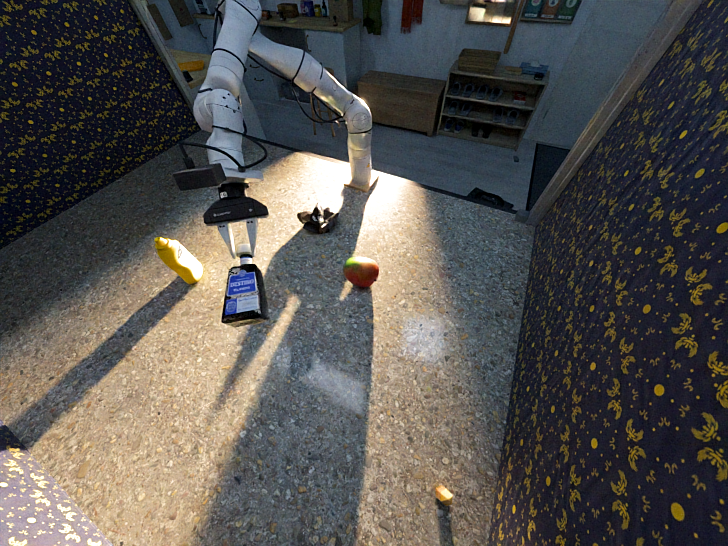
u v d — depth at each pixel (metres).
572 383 0.431
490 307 0.791
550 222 0.837
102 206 1.123
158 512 0.537
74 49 0.984
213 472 0.574
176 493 0.554
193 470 0.577
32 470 0.563
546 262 0.743
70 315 0.814
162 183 1.210
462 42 2.450
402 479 0.558
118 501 0.549
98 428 0.630
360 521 0.521
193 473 0.574
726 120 0.330
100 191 1.187
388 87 2.662
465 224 1.001
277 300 0.826
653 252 0.366
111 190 1.189
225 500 0.546
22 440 0.619
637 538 0.250
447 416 0.625
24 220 1.019
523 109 2.622
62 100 1.000
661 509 0.240
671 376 0.277
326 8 2.642
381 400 0.649
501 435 0.599
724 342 0.241
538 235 0.909
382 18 2.572
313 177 1.206
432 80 2.712
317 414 0.635
